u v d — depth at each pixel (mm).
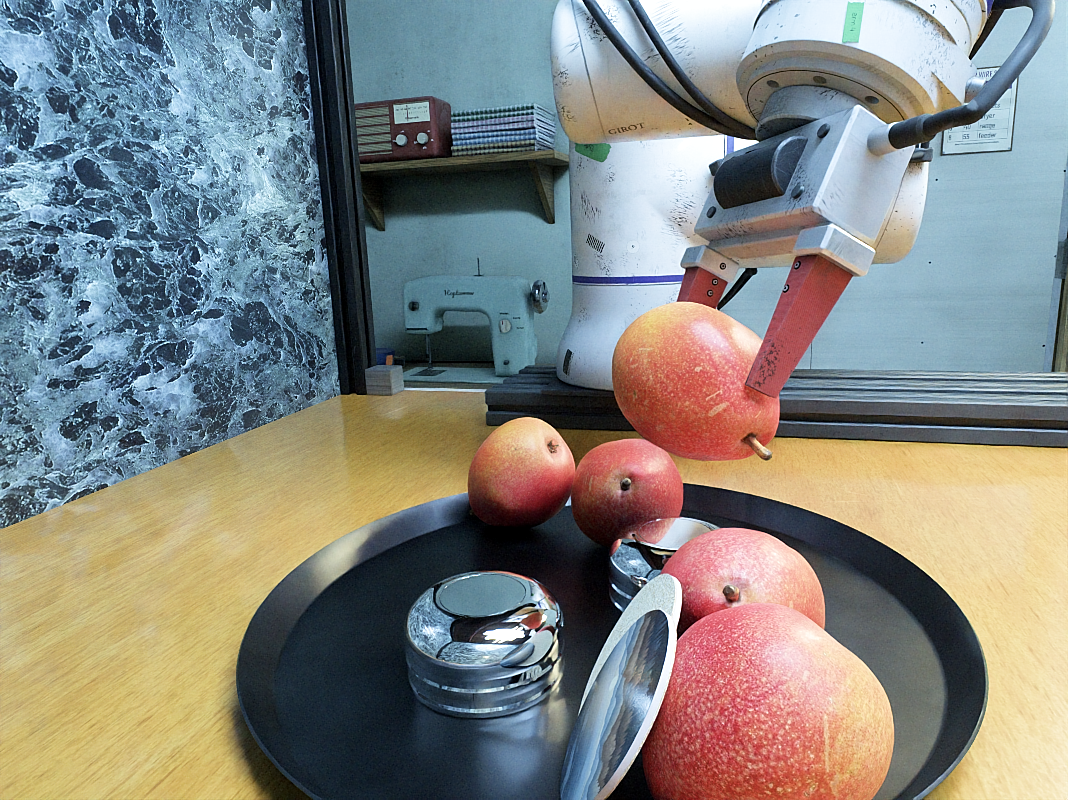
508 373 1801
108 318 632
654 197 696
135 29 653
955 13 300
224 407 775
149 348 676
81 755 295
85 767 288
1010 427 654
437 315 1851
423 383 1805
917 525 489
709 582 280
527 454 467
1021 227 2605
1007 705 304
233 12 774
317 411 898
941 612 356
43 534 532
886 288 2778
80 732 309
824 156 295
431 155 1850
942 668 327
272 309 849
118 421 645
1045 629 359
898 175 298
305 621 391
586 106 472
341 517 543
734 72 440
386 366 994
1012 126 2545
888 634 357
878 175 295
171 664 358
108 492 621
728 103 454
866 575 418
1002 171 2585
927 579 379
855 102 314
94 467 622
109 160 630
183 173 712
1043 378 741
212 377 757
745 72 341
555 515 527
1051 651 340
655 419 315
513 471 466
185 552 491
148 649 372
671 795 226
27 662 364
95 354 621
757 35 330
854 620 371
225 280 772
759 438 312
